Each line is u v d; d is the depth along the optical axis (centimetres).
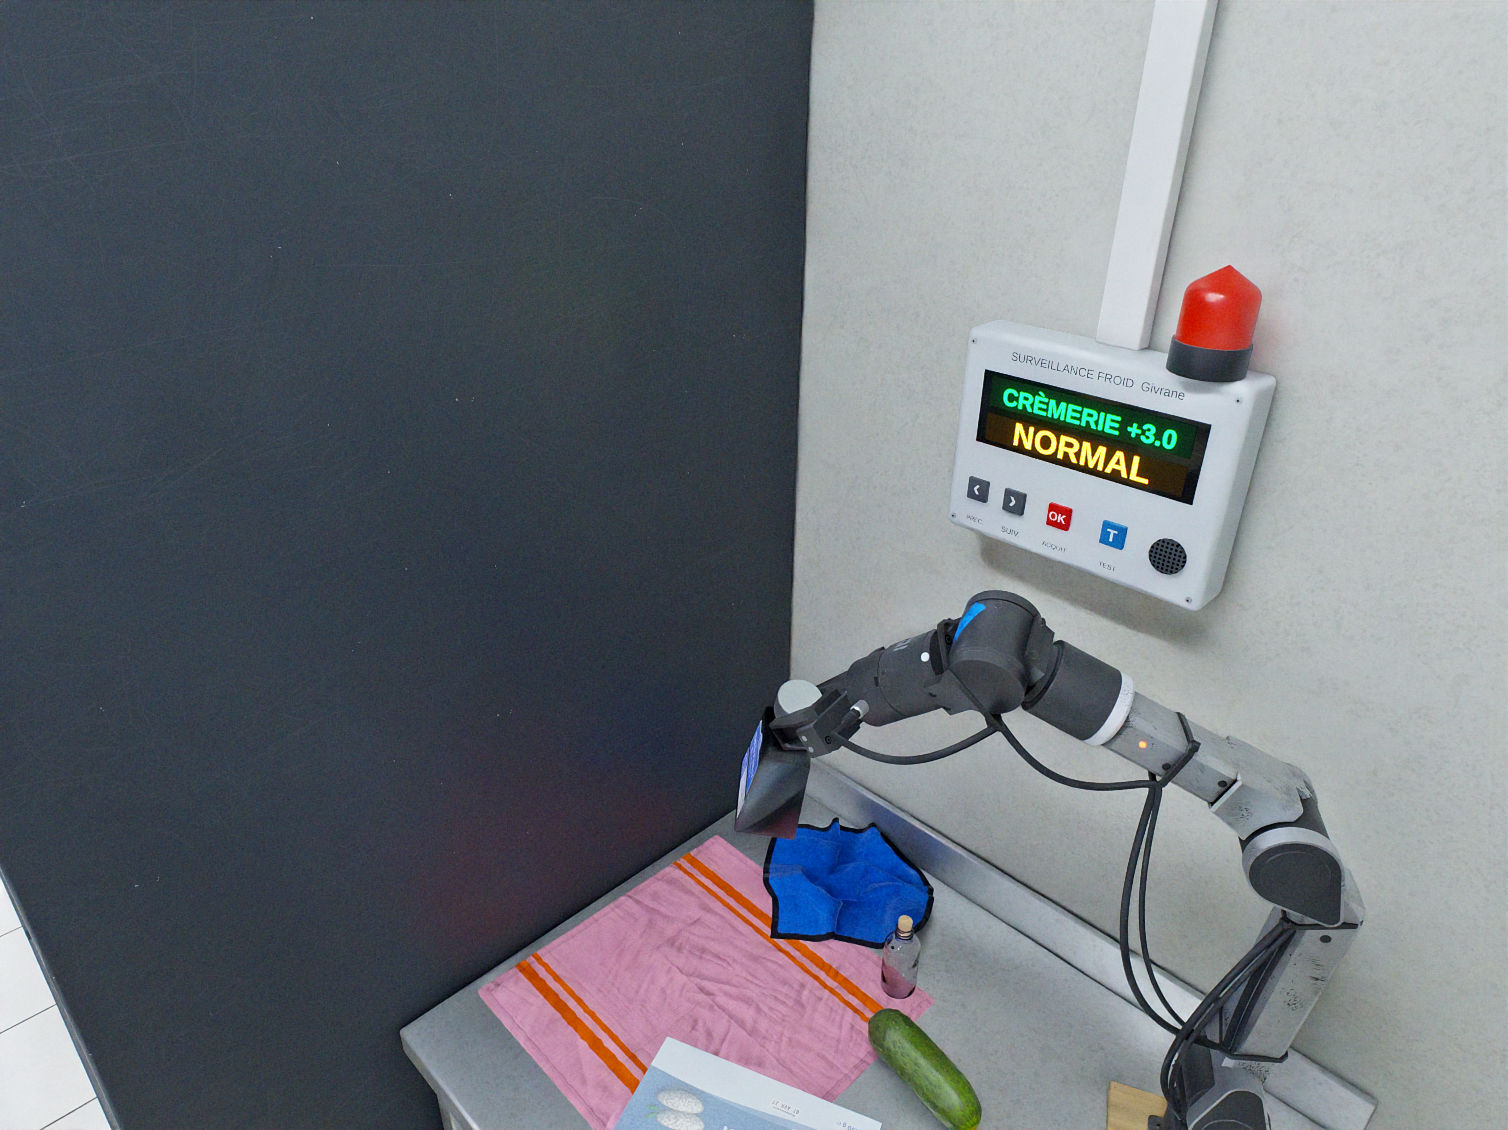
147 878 78.6
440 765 96.0
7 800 69.3
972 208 92.8
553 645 101.3
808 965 111.5
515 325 85.5
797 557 126.0
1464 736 77.3
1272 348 78.1
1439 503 73.4
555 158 82.8
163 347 66.7
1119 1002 107.9
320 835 88.8
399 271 76.5
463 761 97.9
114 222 62.3
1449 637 75.8
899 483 110.0
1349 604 80.2
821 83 100.3
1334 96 69.9
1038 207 88.1
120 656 71.4
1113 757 101.4
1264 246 76.2
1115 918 108.0
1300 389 77.6
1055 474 88.7
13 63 56.4
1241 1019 78.6
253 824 83.7
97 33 58.6
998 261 92.6
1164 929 103.8
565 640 102.3
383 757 90.9
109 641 70.5
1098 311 87.3
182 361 67.8
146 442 67.9
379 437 80.0
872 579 117.7
